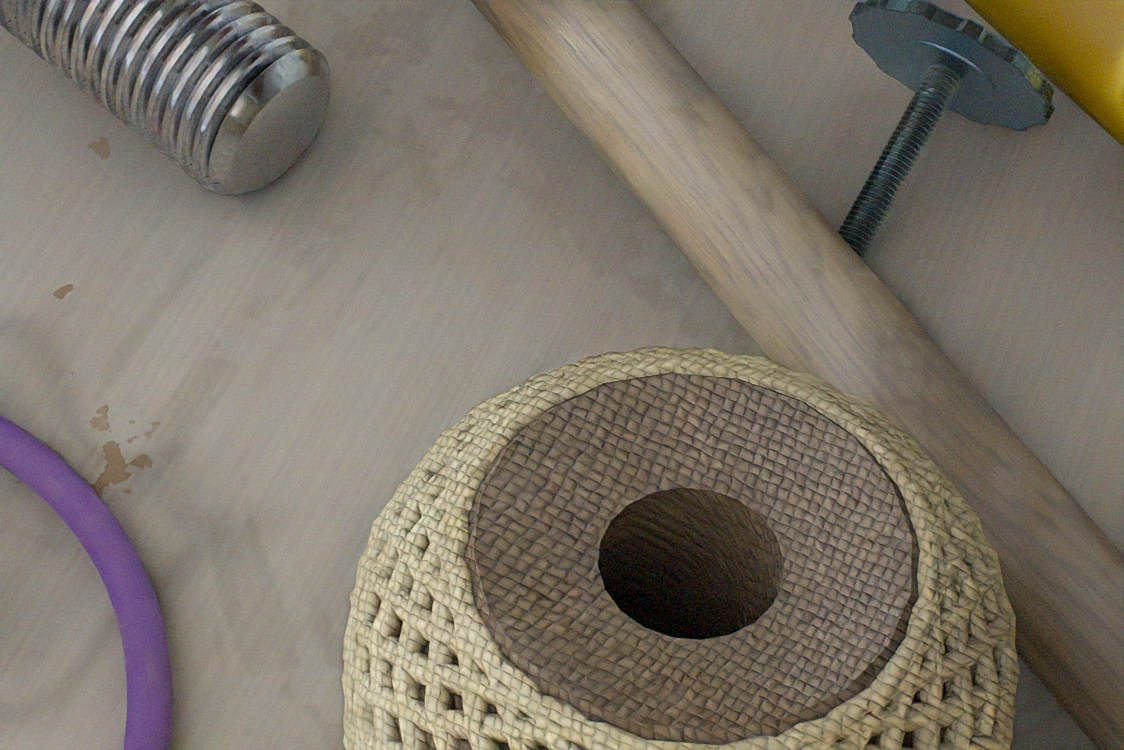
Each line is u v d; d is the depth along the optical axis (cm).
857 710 38.2
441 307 51.2
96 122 53.4
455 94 54.2
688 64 51.7
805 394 41.2
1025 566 45.5
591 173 53.2
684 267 51.9
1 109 53.5
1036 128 54.3
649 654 38.8
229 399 49.8
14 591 47.3
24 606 47.1
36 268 51.3
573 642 38.7
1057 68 53.1
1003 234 52.7
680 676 38.5
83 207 52.2
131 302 50.9
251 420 49.5
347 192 52.7
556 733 37.9
